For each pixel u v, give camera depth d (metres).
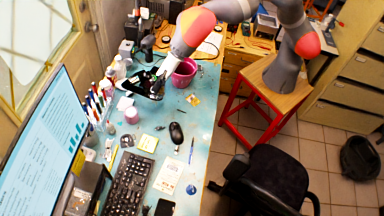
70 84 0.592
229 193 1.607
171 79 1.240
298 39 1.076
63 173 0.631
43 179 0.524
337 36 1.666
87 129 0.763
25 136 0.434
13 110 0.772
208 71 1.304
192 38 0.842
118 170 0.909
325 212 1.687
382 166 1.986
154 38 1.190
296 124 2.163
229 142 1.977
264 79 1.451
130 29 1.251
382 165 1.993
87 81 1.425
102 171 0.790
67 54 1.093
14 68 0.750
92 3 1.181
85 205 0.692
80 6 1.103
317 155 1.992
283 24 1.034
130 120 1.031
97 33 1.360
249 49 1.793
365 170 1.942
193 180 0.948
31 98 0.911
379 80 1.568
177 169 0.966
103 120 1.055
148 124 1.072
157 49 1.363
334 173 1.900
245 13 0.841
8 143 0.780
